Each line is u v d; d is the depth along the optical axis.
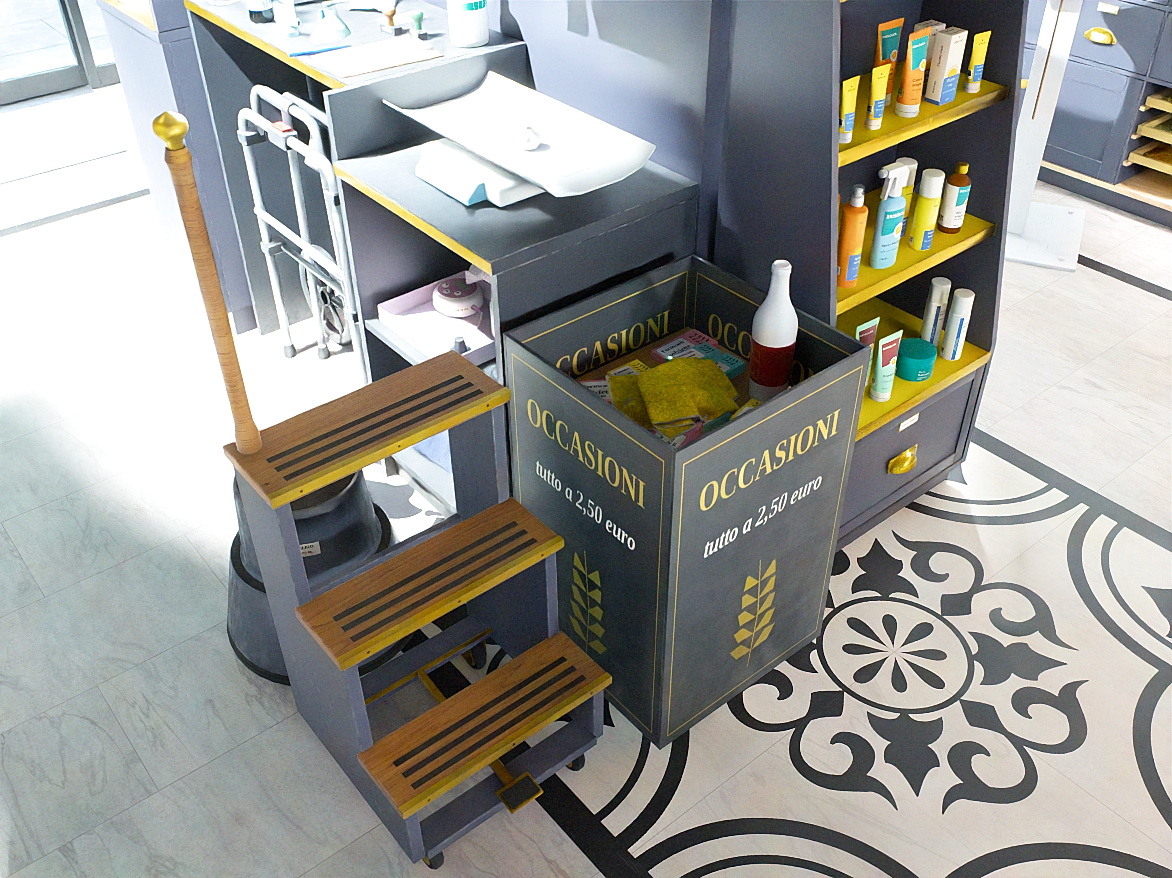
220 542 2.624
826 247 2.027
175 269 3.699
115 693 2.264
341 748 1.935
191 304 3.514
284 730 2.186
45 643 2.374
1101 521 2.654
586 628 2.181
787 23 1.892
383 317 2.491
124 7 2.959
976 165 2.356
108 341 3.343
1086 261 3.685
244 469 1.664
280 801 2.057
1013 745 2.141
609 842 1.983
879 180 2.517
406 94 2.316
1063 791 2.058
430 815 1.901
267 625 2.206
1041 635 2.366
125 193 4.178
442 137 2.379
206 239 1.482
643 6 2.111
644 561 1.894
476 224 2.047
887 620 2.405
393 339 2.459
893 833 1.992
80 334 3.376
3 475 2.833
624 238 2.123
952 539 2.609
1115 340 3.295
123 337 3.360
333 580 1.983
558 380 1.880
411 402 1.798
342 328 3.259
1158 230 3.858
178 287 3.602
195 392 3.123
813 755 2.127
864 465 2.399
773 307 1.950
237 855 1.969
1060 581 2.495
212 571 2.546
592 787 2.075
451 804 1.918
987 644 2.347
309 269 2.946
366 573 1.824
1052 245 3.750
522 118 2.280
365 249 2.436
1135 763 2.106
